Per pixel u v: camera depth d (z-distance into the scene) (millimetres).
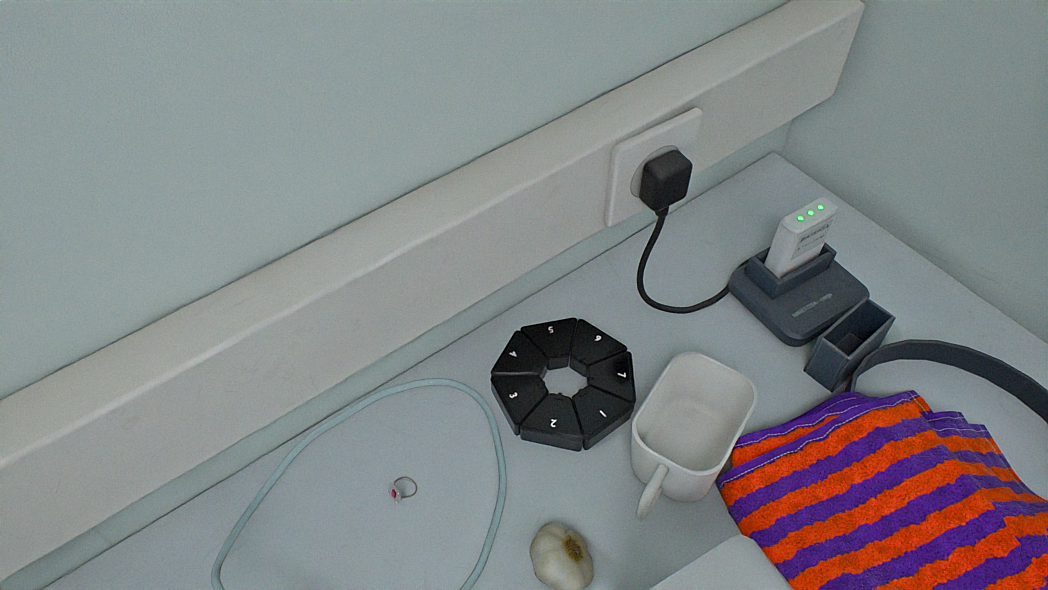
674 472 605
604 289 780
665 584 407
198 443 543
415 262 563
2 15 356
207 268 517
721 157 737
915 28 718
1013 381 693
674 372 667
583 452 673
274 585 609
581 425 667
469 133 586
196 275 515
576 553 590
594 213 665
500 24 537
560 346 714
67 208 432
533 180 588
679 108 643
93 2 375
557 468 665
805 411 695
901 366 721
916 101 751
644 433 664
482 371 724
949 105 726
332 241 552
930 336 741
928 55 720
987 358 696
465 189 582
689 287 780
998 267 763
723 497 639
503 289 745
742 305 766
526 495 651
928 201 792
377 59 494
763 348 735
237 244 519
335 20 459
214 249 510
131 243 470
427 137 562
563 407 676
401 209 570
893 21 732
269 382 548
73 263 455
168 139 443
